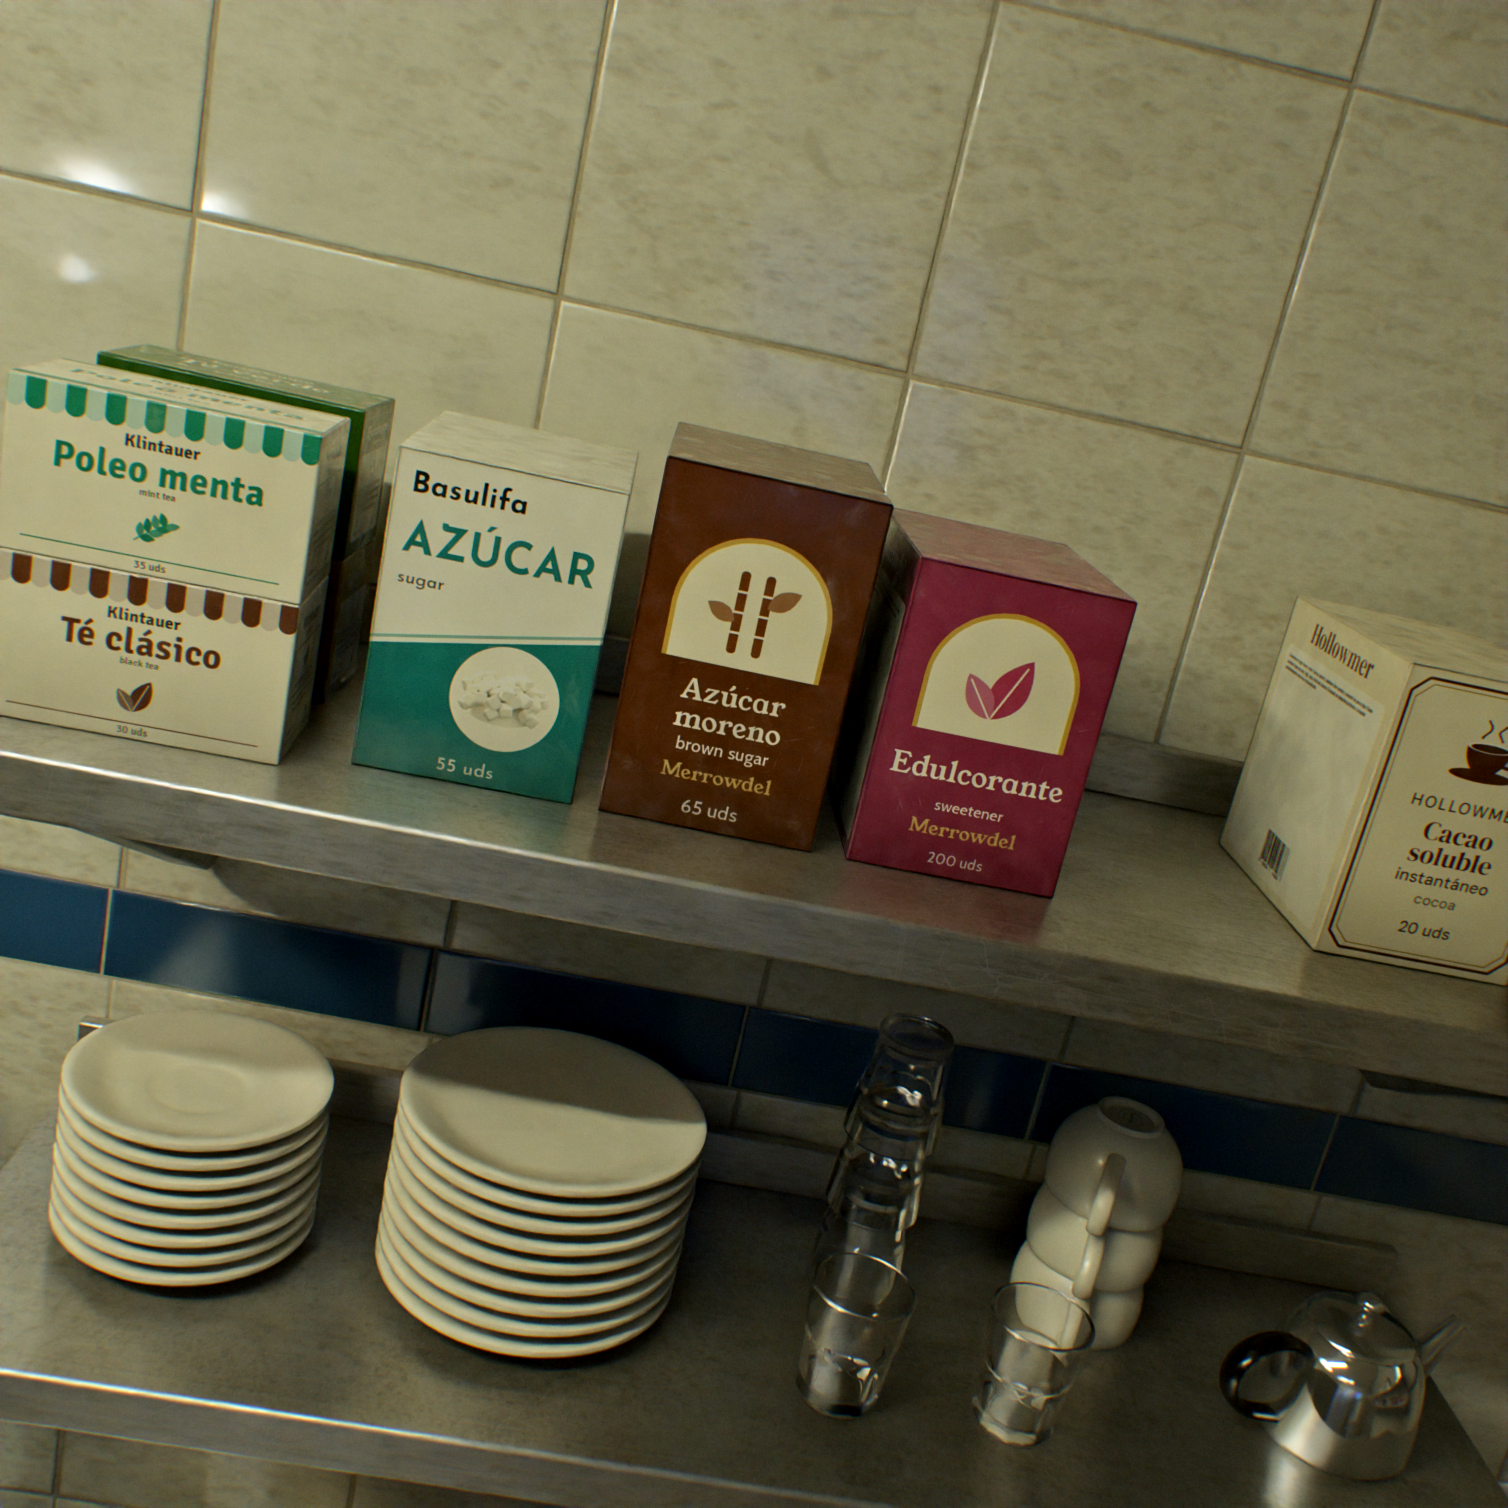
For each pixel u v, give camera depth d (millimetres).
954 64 879
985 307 917
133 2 855
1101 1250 940
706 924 716
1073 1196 958
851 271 909
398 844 700
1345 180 904
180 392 713
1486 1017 767
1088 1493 857
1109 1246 957
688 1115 911
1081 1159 956
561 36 867
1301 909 824
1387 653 785
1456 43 885
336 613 815
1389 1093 1078
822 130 886
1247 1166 1091
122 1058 882
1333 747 821
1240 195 904
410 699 748
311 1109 863
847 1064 1057
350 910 1013
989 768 768
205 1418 784
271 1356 821
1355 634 823
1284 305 924
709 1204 1036
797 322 916
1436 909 799
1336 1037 744
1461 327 930
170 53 863
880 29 872
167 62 864
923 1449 861
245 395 783
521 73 872
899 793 770
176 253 893
